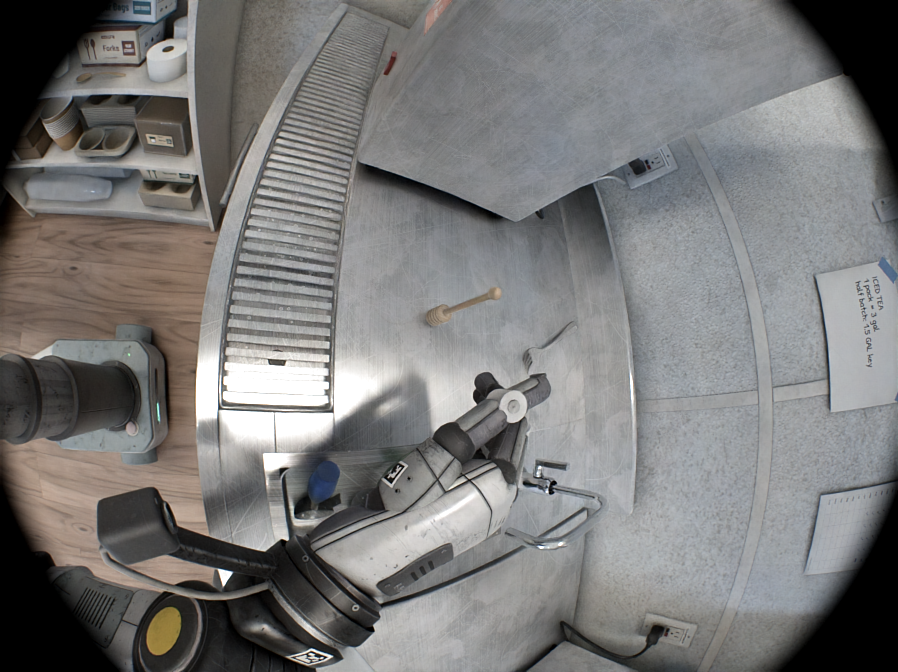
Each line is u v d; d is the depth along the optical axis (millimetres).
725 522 265
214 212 761
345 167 304
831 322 172
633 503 399
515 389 147
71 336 432
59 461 311
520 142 272
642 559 364
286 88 262
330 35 315
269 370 228
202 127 421
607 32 128
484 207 404
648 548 363
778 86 95
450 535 109
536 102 216
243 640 52
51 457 288
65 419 189
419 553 102
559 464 317
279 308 265
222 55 327
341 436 254
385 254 317
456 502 113
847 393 139
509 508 135
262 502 196
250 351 220
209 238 818
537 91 203
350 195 302
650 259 448
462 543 118
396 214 335
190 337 745
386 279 313
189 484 640
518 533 208
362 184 313
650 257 448
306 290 260
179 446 653
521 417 142
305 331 254
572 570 425
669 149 393
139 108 330
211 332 200
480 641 281
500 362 391
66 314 421
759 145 243
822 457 158
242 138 686
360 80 340
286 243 256
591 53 152
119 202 525
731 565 226
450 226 382
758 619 133
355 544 96
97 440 360
